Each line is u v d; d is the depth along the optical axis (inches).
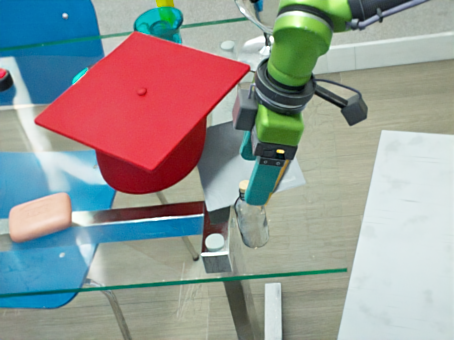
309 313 69.57
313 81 31.24
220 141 44.54
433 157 51.46
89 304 74.80
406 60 93.42
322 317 69.01
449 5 88.44
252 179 33.10
